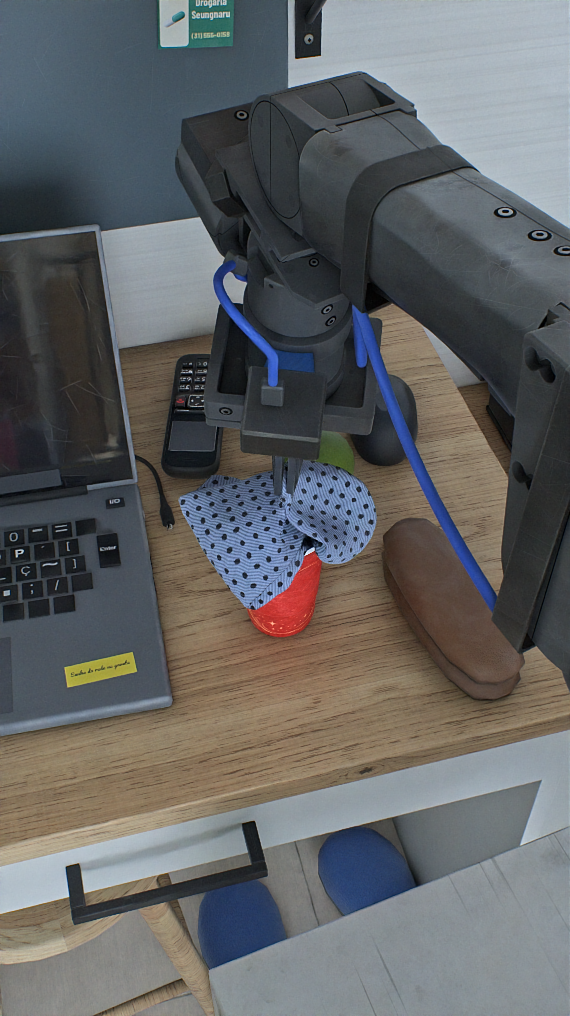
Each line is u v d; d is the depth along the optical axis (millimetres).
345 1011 604
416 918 640
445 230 395
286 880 1462
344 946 629
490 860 664
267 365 579
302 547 727
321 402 566
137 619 811
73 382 854
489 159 1011
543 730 777
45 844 712
